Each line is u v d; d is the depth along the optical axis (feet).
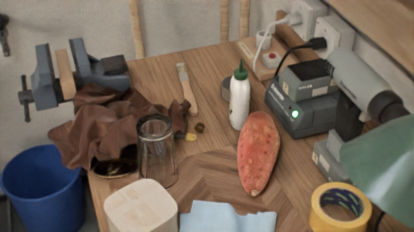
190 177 3.227
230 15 6.013
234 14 5.899
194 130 3.598
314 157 3.289
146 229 2.658
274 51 4.294
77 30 5.517
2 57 5.417
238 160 3.131
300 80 3.354
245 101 3.421
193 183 3.186
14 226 6.089
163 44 5.994
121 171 3.227
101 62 3.775
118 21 5.602
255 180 2.997
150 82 4.072
